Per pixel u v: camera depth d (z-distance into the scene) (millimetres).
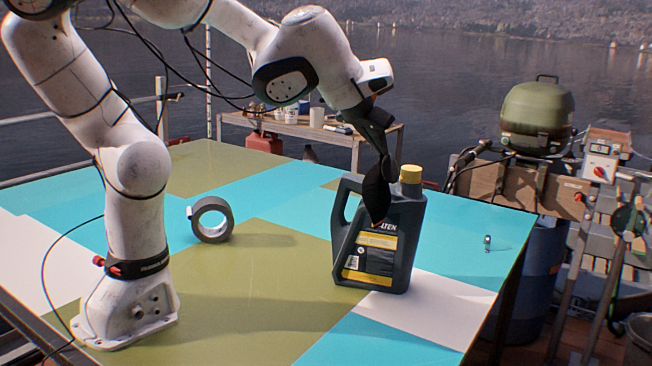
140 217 824
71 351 799
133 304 847
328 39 742
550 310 2563
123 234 832
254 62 802
